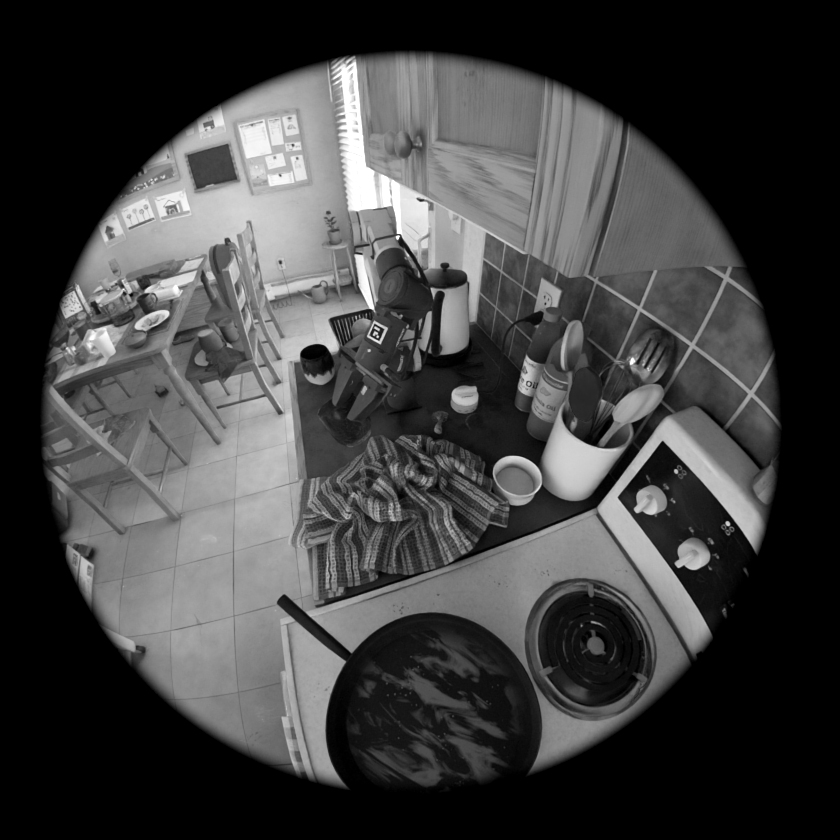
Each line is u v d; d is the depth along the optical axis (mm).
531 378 683
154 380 2441
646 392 352
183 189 2328
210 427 1843
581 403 464
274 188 2571
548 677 407
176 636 1203
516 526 569
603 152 152
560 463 548
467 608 481
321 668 430
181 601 1307
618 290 499
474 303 1031
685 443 372
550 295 659
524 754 318
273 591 1347
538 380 680
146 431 1512
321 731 374
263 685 1096
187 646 1178
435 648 430
